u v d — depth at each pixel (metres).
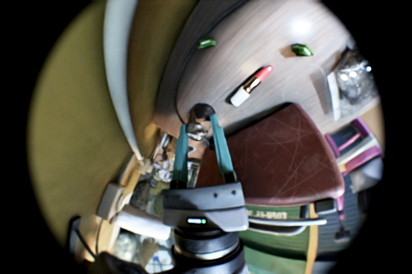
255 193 0.085
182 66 0.100
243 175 0.112
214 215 0.054
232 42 0.068
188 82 0.125
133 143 0.135
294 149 0.072
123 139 0.119
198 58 0.092
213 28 0.057
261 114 0.139
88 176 0.051
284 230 0.051
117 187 0.114
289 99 0.099
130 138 0.115
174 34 0.065
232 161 0.144
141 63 0.063
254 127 0.141
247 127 0.157
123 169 0.149
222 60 0.089
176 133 0.252
